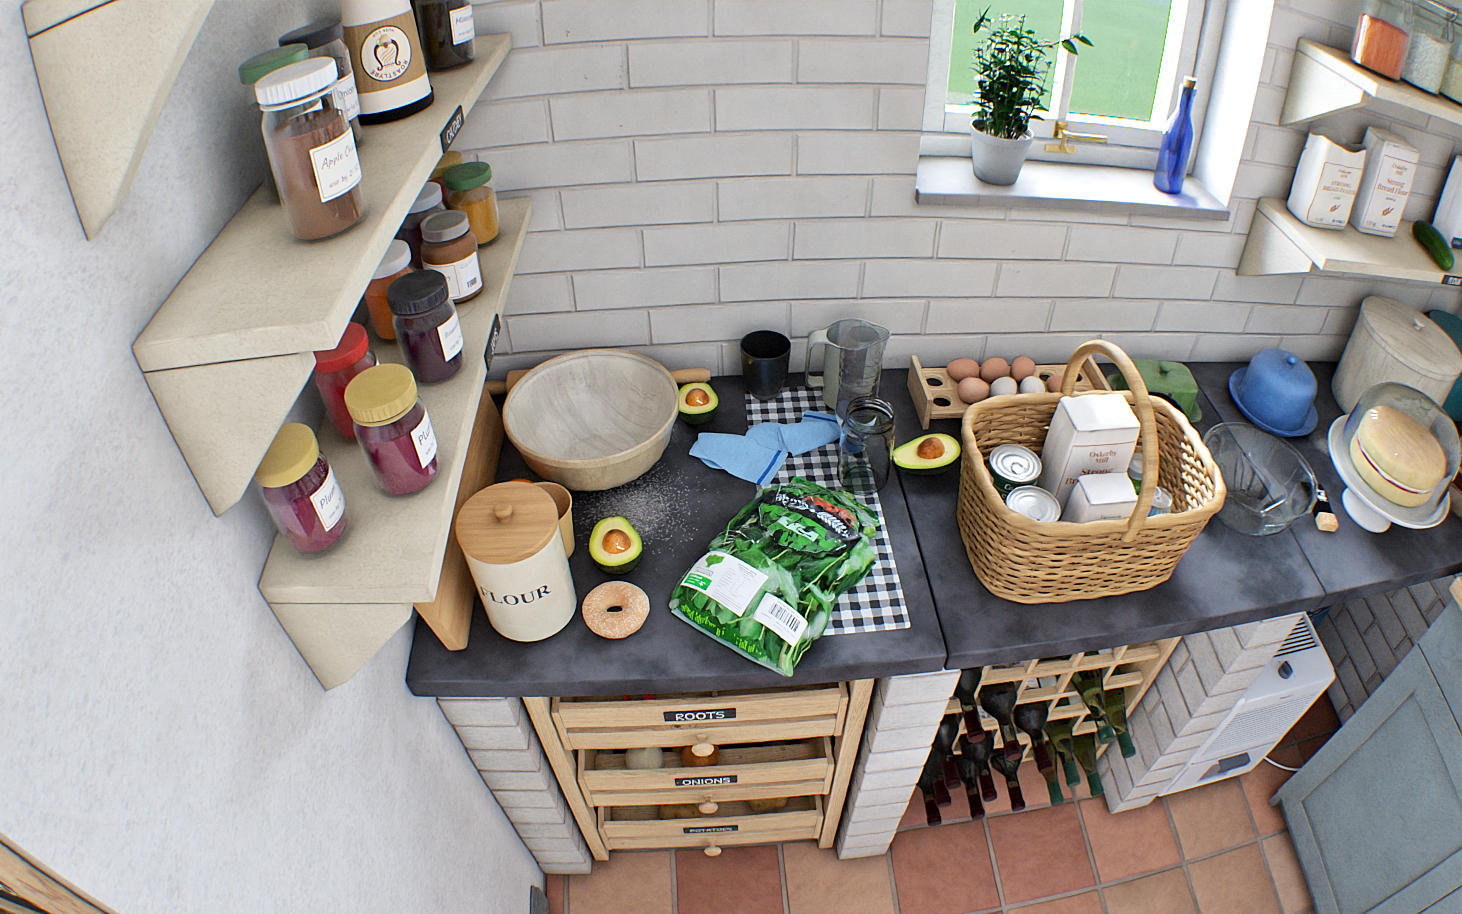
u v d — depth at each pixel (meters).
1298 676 1.420
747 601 1.028
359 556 0.667
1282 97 1.109
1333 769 1.405
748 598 1.029
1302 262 1.149
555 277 1.294
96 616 0.407
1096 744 1.731
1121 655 1.455
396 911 0.825
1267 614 1.069
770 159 1.186
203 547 0.556
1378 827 1.221
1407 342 1.217
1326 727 1.795
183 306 0.495
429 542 0.681
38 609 0.348
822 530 1.102
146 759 0.434
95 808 0.364
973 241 1.301
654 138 1.150
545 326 1.356
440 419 0.800
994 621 1.063
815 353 1.436
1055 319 1.417
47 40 0.307
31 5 0.288
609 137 1.142
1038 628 1.051
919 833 1.710
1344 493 1.211
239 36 0.573
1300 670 1.430
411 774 0.967
